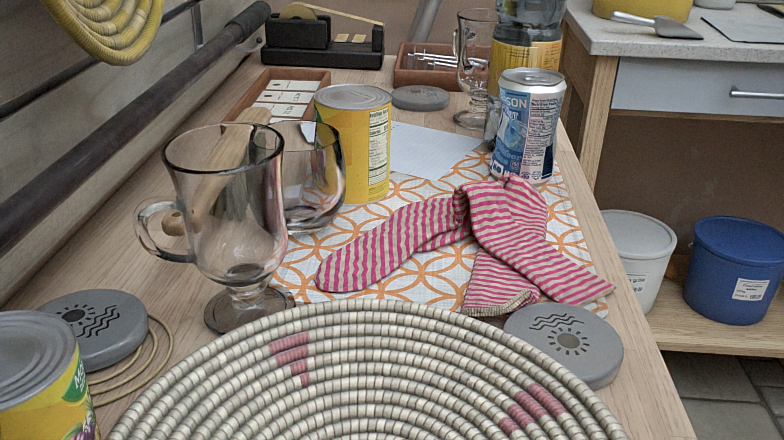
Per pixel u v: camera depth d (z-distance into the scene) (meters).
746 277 1.523
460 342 0.430
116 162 0.657
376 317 0.443
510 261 0.563
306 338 0.430
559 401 0.389
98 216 0.642
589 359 0.456
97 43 0.448
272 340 0.426
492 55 0.761
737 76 1.237
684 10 1.320
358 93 0.662
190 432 0.368
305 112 0.849
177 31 0.792
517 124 0.688
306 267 0.569
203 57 0.737
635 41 1.198
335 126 0.632
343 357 0.426
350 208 0.666
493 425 0.390
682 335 1.559
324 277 0.546
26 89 0.505
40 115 0.525
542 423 0.379
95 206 0.662
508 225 0.616
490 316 0.521
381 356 0.428
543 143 0.694
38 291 0.533
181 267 0.569
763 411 1.632
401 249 0.582
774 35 1.249
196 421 0.373
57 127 0.549
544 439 0.370
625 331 0.509
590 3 1.500
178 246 0.599
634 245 1.547
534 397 0.396
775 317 1.631
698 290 1.616
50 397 0.300
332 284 0.537
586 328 0.483
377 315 0.444
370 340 0.434
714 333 1.569
